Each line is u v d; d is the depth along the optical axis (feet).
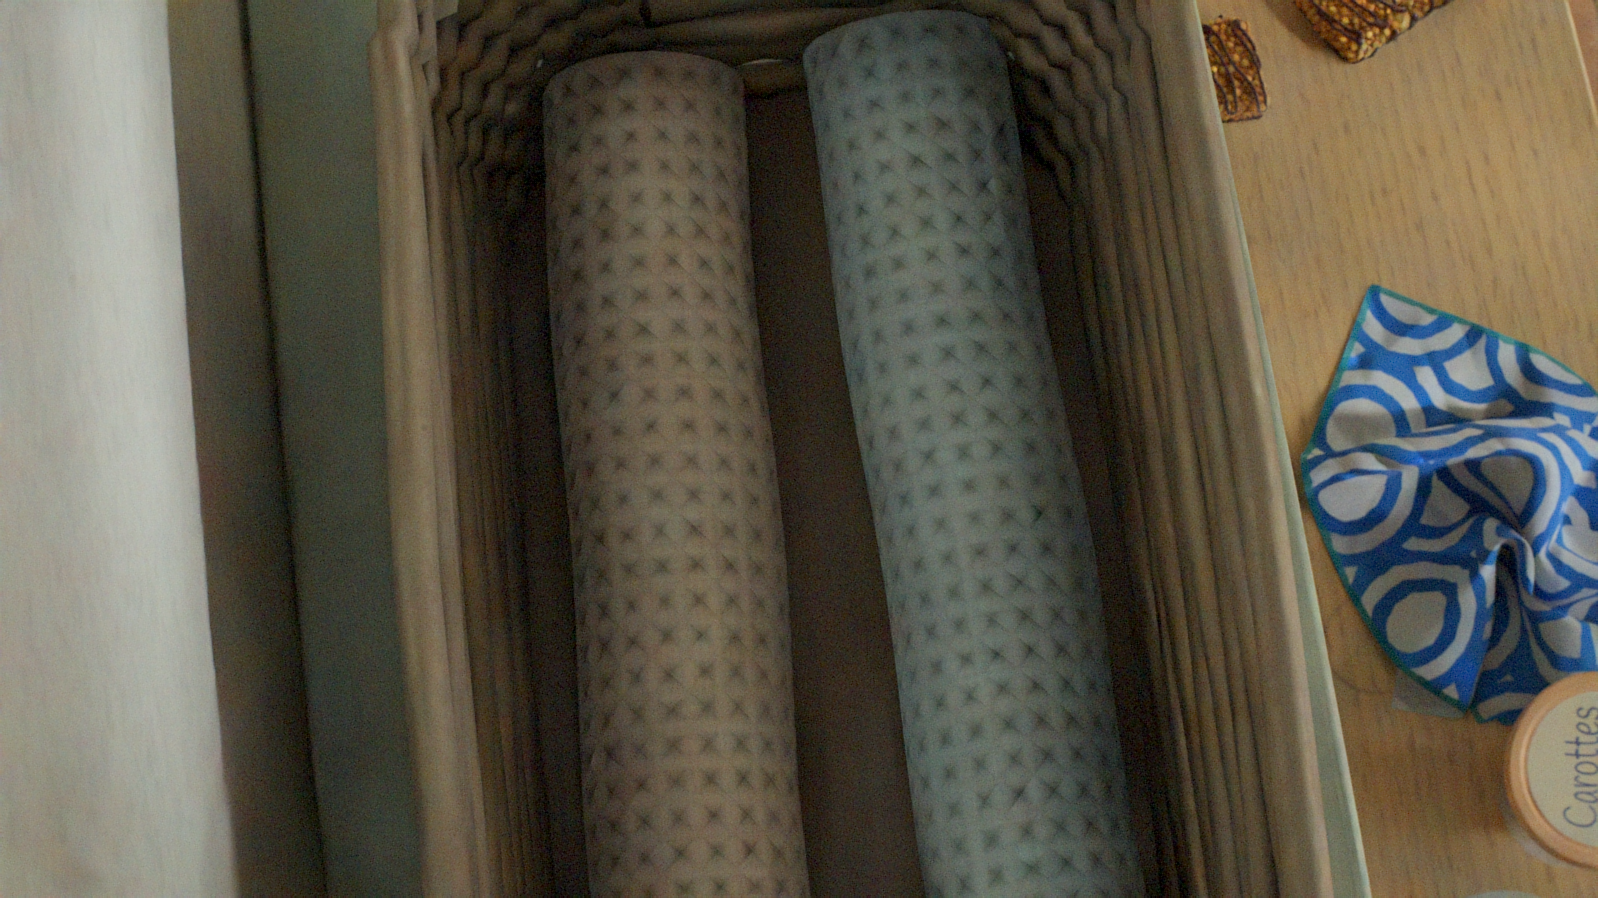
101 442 1.521
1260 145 4.960
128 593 1.540
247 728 1.885
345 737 2.124
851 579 2.134
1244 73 4.944
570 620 2.126
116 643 1.488
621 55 2.109
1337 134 4.966
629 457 2.014
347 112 2.276
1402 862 4.581
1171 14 1.896
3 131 1.368
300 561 2.166
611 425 2.026
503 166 2.161
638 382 2.028
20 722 1.246
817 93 2.141
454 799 1.746
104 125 1.646
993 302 2.052
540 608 2.129
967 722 1.963
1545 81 4.996
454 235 2.021
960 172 2.082
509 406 2.142
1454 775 4.624
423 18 1.950
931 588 1.996
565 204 2.098
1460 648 4.623
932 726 1.980
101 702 1.428
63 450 1.419
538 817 2.014
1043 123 2.206
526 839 1.970
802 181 2.230
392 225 1.859
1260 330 2.217
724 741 1.958
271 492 2.157
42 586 1.330
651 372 2.029
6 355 1.317
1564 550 4.641
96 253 1.574
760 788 1.960
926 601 1.997
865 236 2.082
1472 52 5.013
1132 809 2.080
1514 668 4.654
